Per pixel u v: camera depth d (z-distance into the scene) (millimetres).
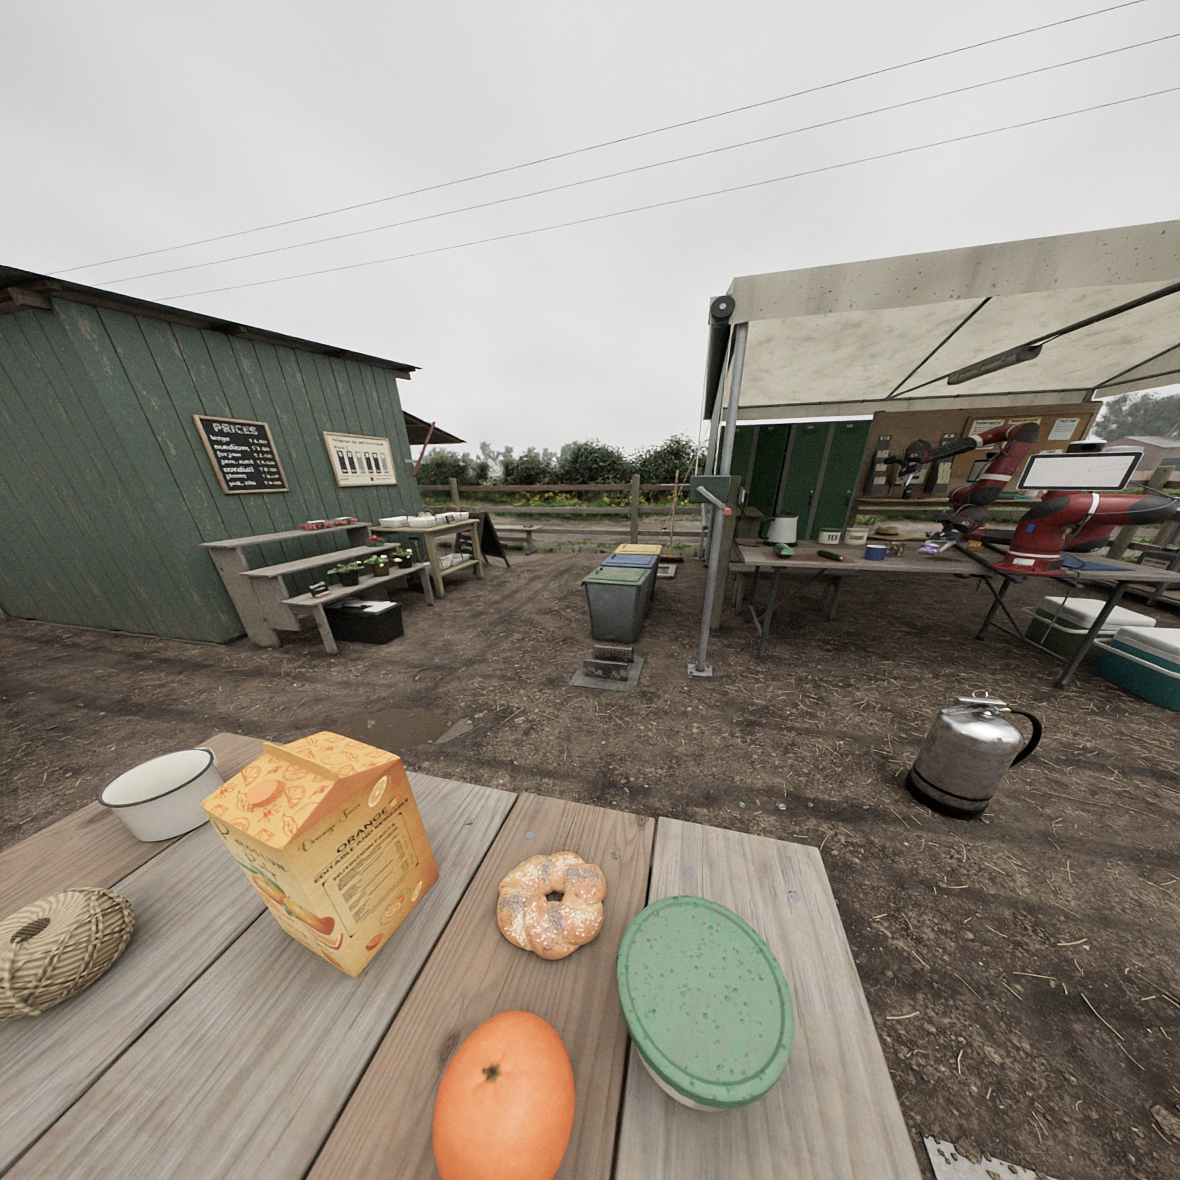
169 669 2147
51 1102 242
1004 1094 648
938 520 1687
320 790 262
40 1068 256
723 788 1284
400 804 314
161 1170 218
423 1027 272
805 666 2076
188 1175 216
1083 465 1377
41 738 1585
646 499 11084
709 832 416
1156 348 2734
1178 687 1627
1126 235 1077
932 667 2046
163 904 354
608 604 2283
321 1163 219
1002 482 1944
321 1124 232
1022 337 2672
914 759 1399
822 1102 237
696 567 4259
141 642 2510
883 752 1433
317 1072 253
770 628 2583
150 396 1986
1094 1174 574
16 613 2889
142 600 2423
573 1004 283
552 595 3355
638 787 1293
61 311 1690
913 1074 671
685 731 1568
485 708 1744
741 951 264
